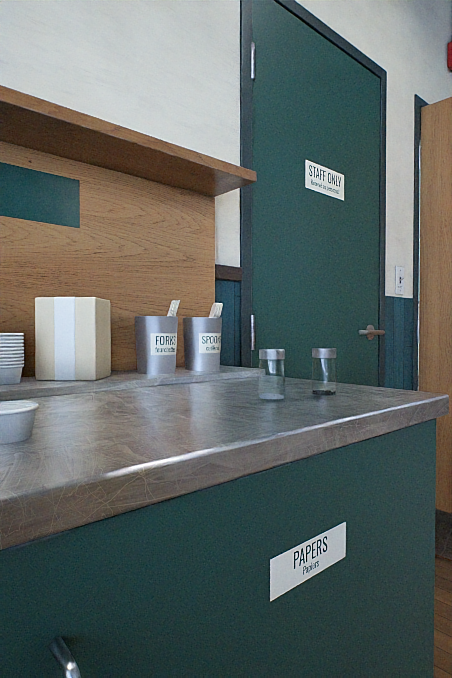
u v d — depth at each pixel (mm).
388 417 596
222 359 1207
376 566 610
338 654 552
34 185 856
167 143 875
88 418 525
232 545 428
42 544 307
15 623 296
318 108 1471
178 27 1094
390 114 1790
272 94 1321
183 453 375
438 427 1916
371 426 567
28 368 854
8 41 836
